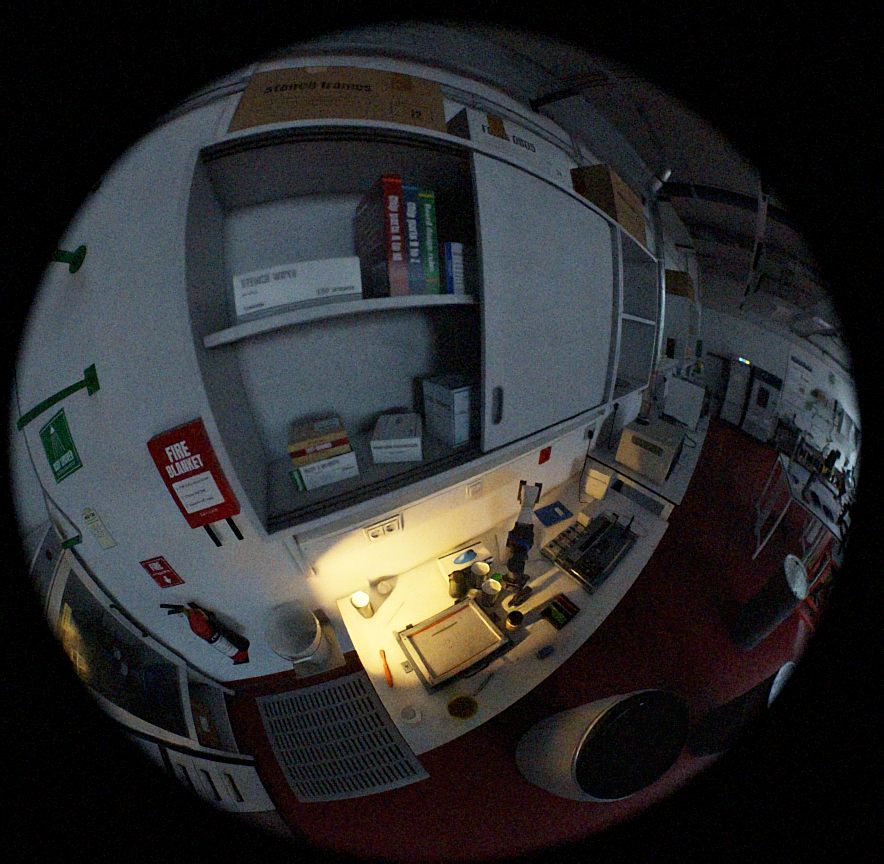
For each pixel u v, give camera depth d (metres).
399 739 0.809
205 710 0.529
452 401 0.601
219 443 0.316
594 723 0.349
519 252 0.449
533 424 0.684
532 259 0.472
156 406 0.431
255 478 0.462
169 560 0.553
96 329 0.217
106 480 0.353
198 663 0.710
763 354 2.421
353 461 0.562
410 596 1.053
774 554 0.908
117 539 0.398
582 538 1.206
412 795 0.438
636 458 1.415
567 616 0.833
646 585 1.482
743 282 2.191
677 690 0.606
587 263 0.563
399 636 0.861
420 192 0.362
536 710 0.906
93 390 0.265
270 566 0.795
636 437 1.384
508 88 0.341
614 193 0.508
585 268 0.566
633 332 1.122
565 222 0.469
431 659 0.757
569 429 1.337
